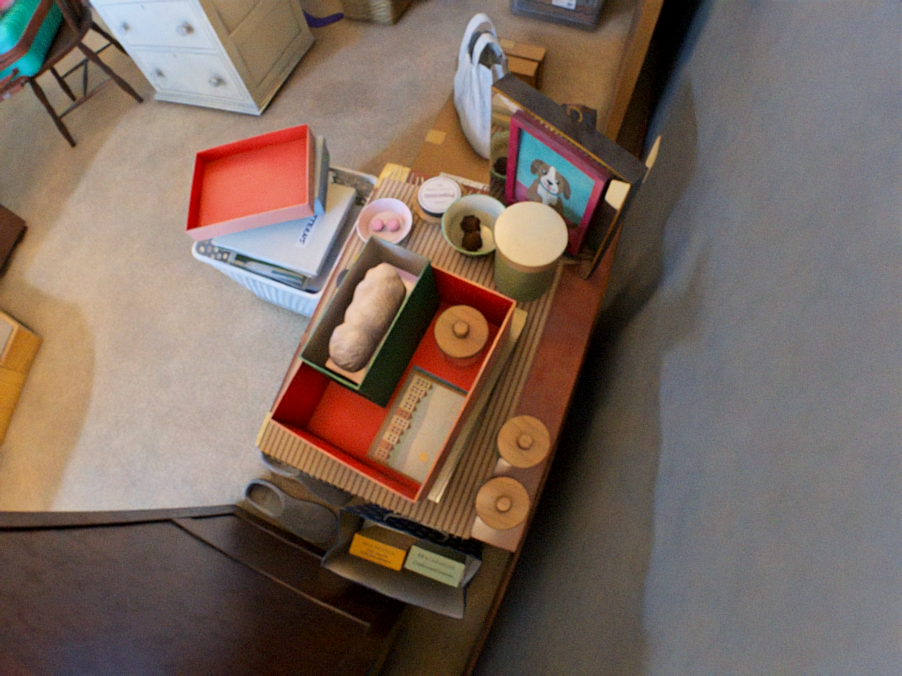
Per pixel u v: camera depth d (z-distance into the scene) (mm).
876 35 188
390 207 849
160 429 1248
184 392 1279
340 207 1053
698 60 751
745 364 297
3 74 1157
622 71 1100
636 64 949
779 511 198
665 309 563
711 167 520
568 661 403
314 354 598
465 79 1188
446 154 1340
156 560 631
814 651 130
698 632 220
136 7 1152
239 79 1413
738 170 417
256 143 1011
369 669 599
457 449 682
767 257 307
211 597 608
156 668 377
